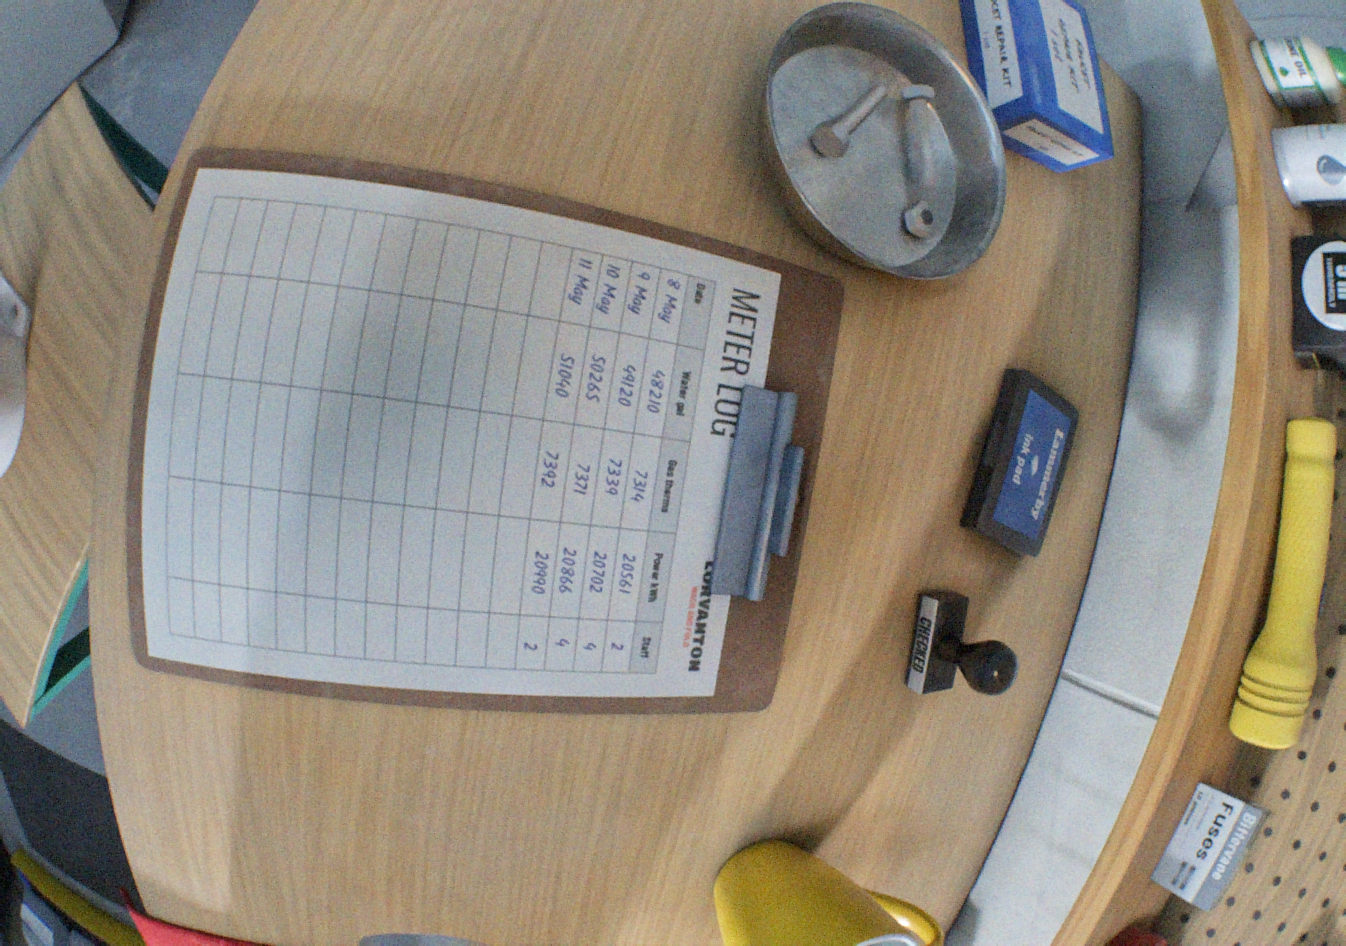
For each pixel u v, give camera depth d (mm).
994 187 286
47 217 233
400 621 234
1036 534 358
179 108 719
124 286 289
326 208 199
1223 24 197
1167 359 384
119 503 180
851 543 321
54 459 277
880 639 338
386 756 240
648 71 244
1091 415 394
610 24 233
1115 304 395
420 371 225
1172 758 212
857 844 360
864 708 342
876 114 280
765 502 283
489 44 215
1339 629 219
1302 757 219
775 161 245
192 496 193
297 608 216
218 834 207
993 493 337
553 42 226
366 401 218
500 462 243
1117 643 385
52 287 253
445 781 252
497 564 247
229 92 172
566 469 254
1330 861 167
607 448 259
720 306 270
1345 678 207
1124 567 394
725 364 275
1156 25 374
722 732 306
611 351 254
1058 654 415
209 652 201
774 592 302
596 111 239
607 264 248
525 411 244
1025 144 322
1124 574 393
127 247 284
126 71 613
